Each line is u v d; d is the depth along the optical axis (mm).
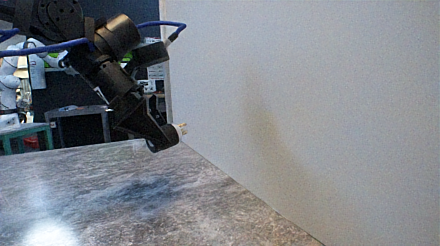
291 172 309
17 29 252
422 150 162
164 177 498
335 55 228
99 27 335
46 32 295
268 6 313
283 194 329
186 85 698
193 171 526
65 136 2317
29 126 1537
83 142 2401
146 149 728
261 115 358
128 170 547
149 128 341
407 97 170
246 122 401
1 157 665
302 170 290
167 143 352
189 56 643
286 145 313
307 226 290
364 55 199
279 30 299
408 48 164
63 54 1986
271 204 359
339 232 243
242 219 332
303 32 263
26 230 297
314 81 257
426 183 160
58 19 283
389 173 189
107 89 332
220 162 525
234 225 318
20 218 327
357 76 209
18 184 460
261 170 375
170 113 906
